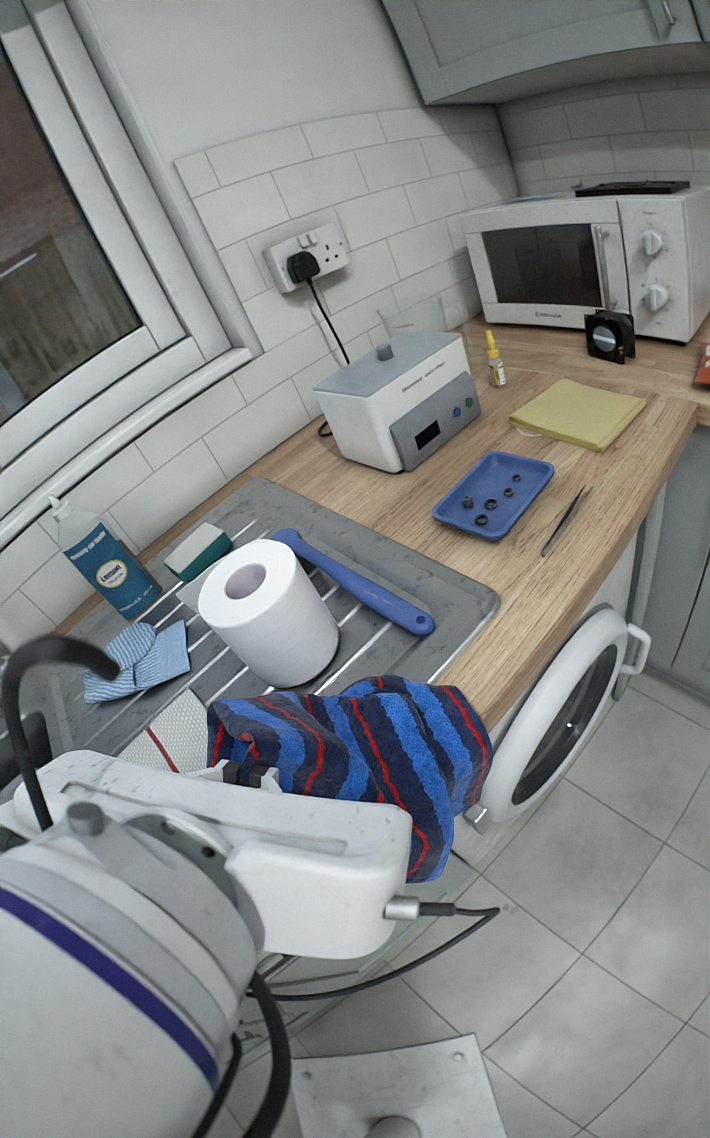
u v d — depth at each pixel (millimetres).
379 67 591
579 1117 381
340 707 352
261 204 609
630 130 618
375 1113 507
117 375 655
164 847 115
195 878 111
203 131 497
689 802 837
